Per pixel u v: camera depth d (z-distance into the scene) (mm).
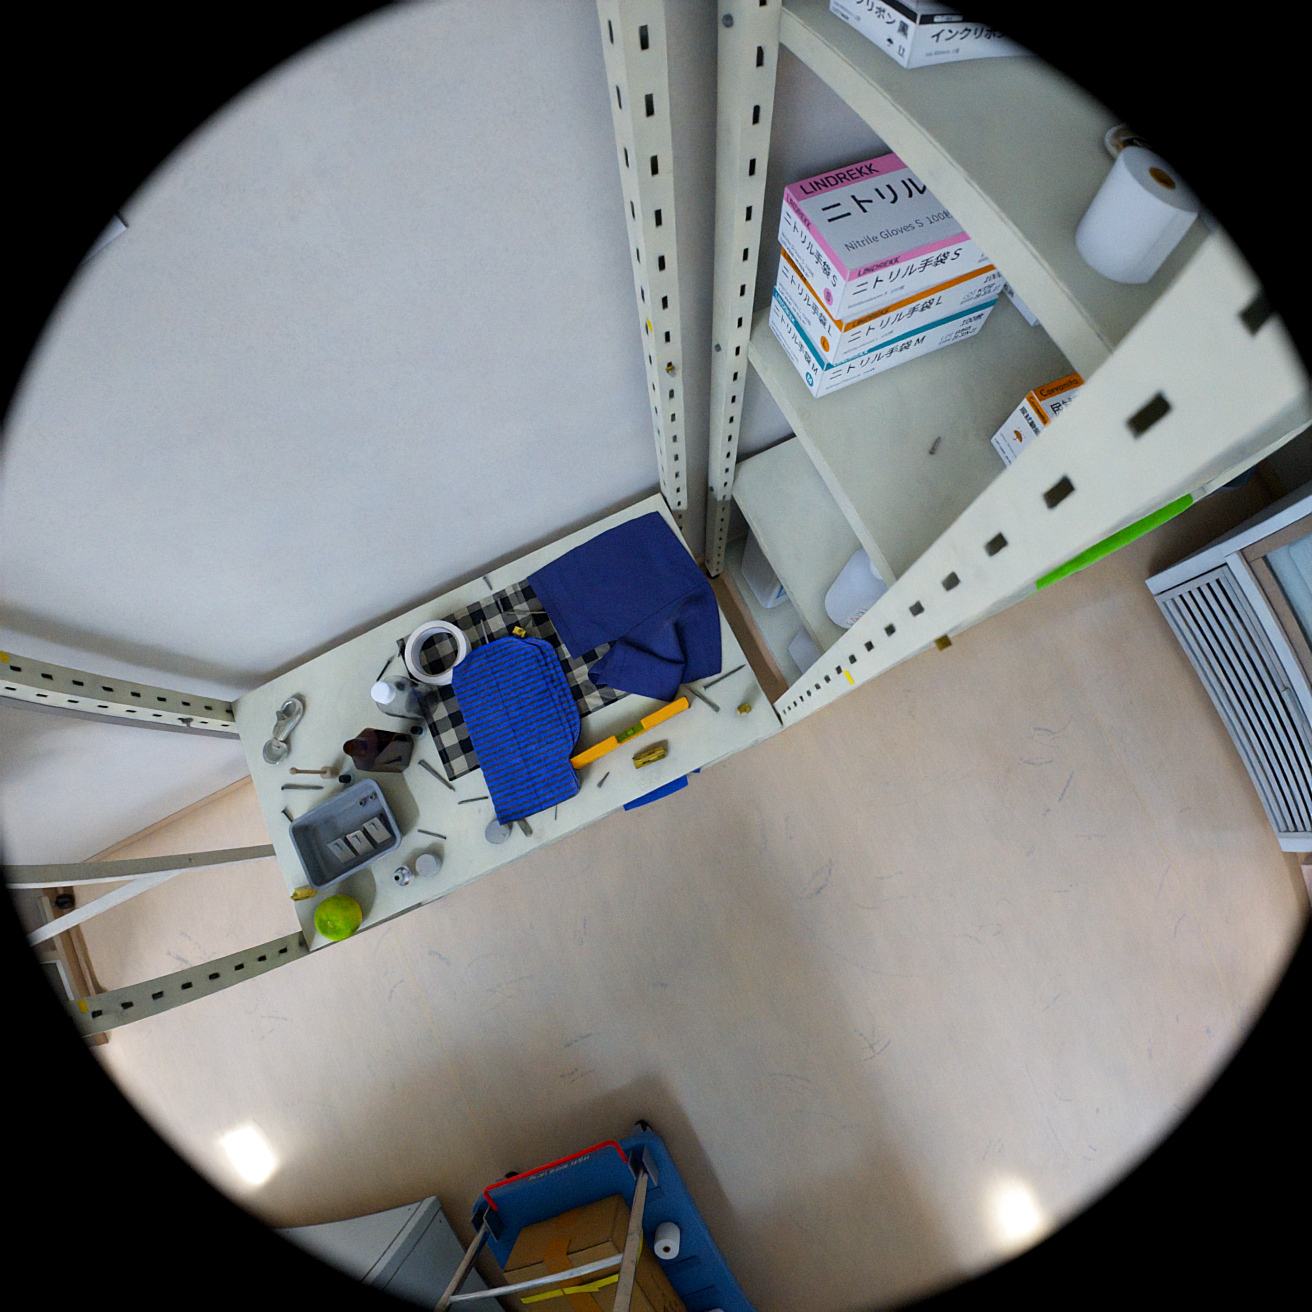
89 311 375
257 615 872
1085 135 318
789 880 1418
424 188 439
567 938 1417
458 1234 1271
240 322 464
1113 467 175
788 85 480
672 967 1391
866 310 579
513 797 928
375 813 937
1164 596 1409
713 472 1057
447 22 328
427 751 957
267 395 545
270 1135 1338
